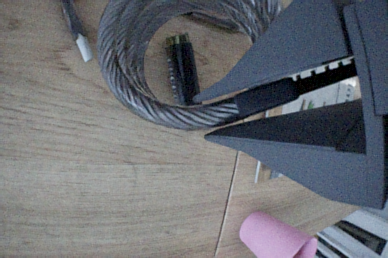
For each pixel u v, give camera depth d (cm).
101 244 20.6
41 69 15.2
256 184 30.4
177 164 23.4
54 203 17.6
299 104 30.2
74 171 18.2
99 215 20.1
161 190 23.1
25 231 16.4
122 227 21.6
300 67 5.8
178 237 25.5
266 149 8.1
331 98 34.7
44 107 16.0
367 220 187.1
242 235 30.0
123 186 20.9
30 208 16.5
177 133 22.7
